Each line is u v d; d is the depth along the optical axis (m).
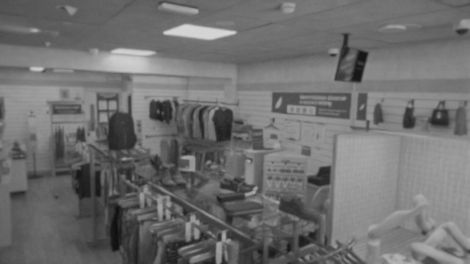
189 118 7.541
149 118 8.589
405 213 2.446
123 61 5.746
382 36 3.493
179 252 1.998
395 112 4.148
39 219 5.431
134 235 2.559
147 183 3.391
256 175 4.467
